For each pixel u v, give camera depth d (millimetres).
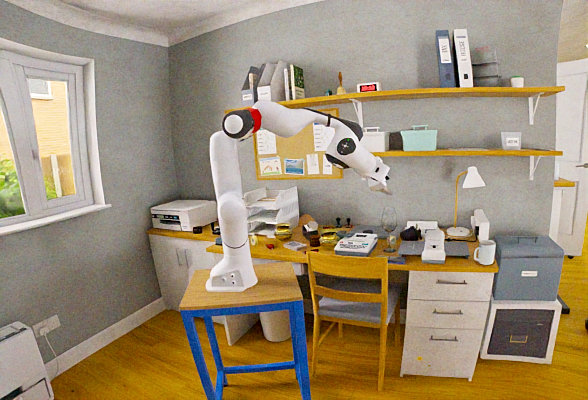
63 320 1656
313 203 2260
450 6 1617
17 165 1564
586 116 2438
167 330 2214
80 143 1974
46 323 1550
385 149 1780
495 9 1514
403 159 1953
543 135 1555
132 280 2260
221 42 2301
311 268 1559
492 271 1255
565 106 2501
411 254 1495
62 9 1583
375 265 1392
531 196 1652
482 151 1518
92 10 1671
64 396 1436
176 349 1970
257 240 1876
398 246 1680
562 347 1536
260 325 2302
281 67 2060
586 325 1638
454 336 1407
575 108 2466
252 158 2387
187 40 2429
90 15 1714
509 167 1684
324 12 1945
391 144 1965
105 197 2049
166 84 2564
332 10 1920
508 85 1587
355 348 1932
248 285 1282
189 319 1138
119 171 2167
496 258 1575
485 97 1664
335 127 1204
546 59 1462
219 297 1202
